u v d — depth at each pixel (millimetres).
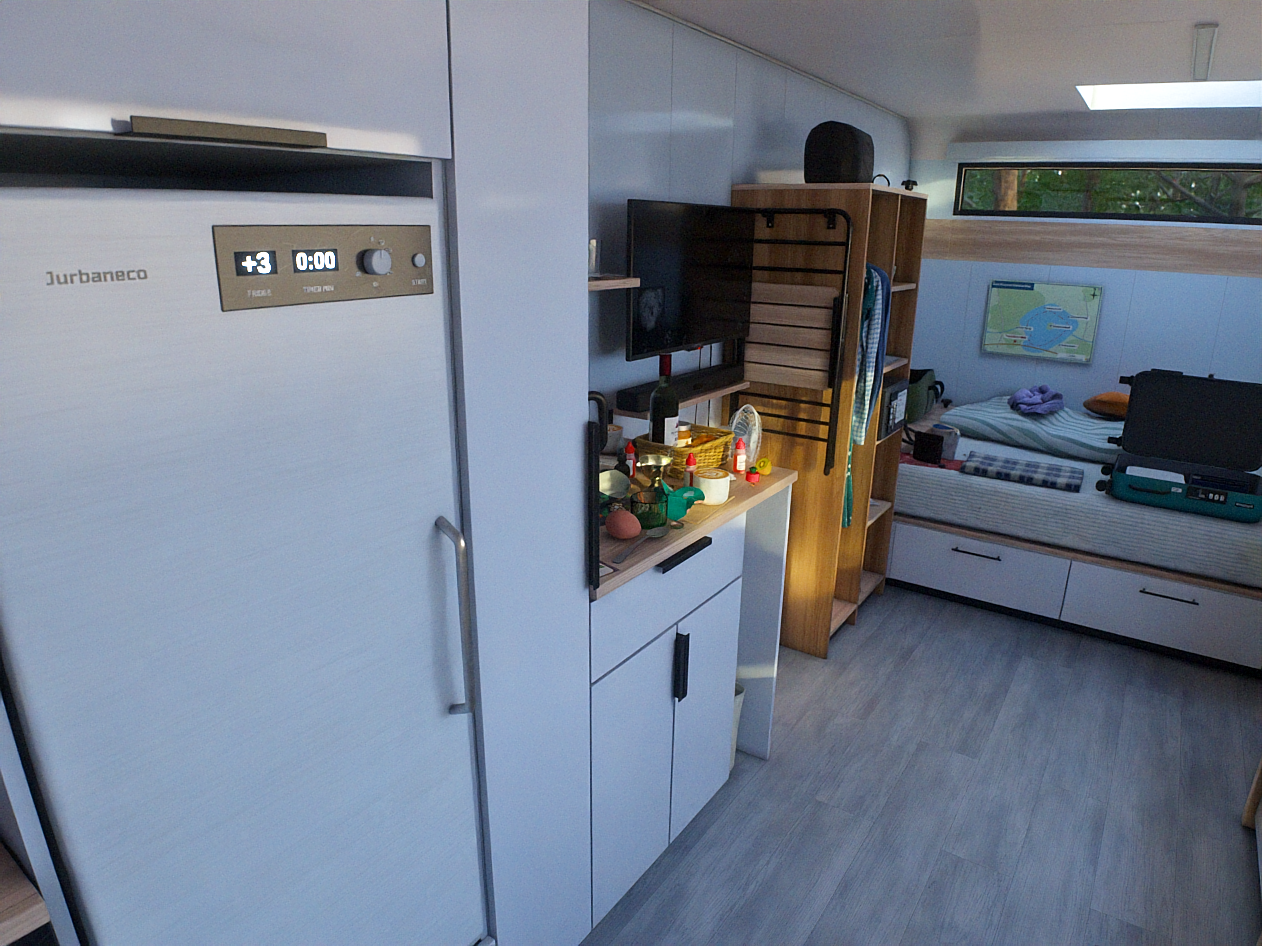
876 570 3460
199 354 753
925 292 4428
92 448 686
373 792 1048
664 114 2309
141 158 865
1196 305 3692
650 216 2085
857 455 3021
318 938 1009
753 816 2139
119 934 778
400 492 997
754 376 2789
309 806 962
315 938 1004
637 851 1759
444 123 954
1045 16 2093
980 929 1768
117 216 668
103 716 734
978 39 2389
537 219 1123
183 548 774
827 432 2725
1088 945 1714
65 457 669
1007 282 4149
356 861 1043
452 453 1098
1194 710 2607
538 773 1378
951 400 4429
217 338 765
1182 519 2798
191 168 1025
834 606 3150
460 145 982
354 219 868
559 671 1375
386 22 859
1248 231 3497
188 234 722
